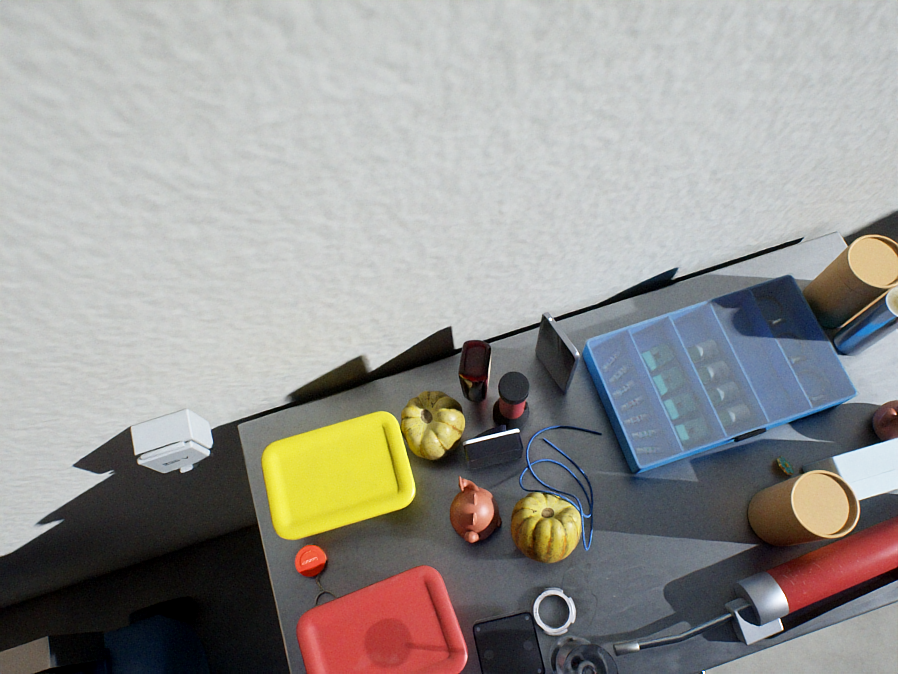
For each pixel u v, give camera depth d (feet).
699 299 3.621
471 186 2.296
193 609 5.870
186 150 1.736
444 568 3.231
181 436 3.213
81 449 3.325
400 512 3.331
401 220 2.352
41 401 2.736
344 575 3.246
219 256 2.207
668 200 2.858
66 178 1.695
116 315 2.334
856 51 2.282
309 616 2.927
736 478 3.295
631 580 3.165
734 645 3.048
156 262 2.130
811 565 2.982
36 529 4.287
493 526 3.172
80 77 1.448
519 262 2.953
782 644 5.677
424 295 2.955
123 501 4.325
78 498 3.991
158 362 2.746
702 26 1.924
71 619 6.068
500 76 1.851
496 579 3.201
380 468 3.140
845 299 3.245
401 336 3.292
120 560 5.864
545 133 2.153
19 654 4.108
